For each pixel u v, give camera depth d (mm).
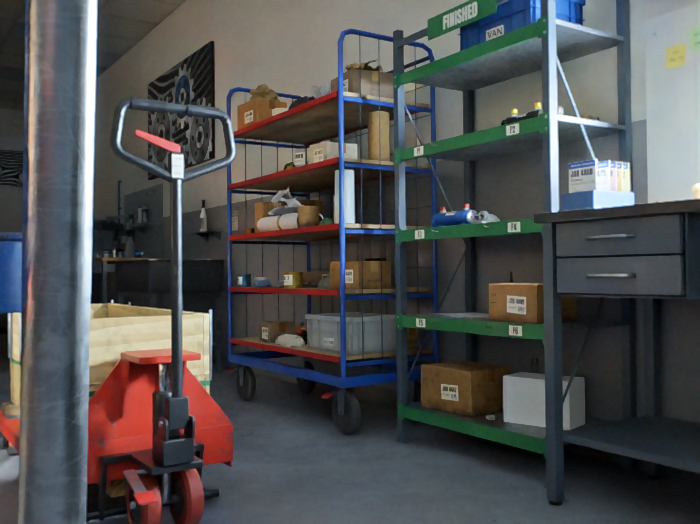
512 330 2643
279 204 4201
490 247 3380
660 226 2005
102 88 9022
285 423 3622
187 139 6521
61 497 309
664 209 1960
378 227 3437
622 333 2732
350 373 4361
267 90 4264
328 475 2686
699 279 1986
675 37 2570
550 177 2498
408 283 3893
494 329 2720
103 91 8983
